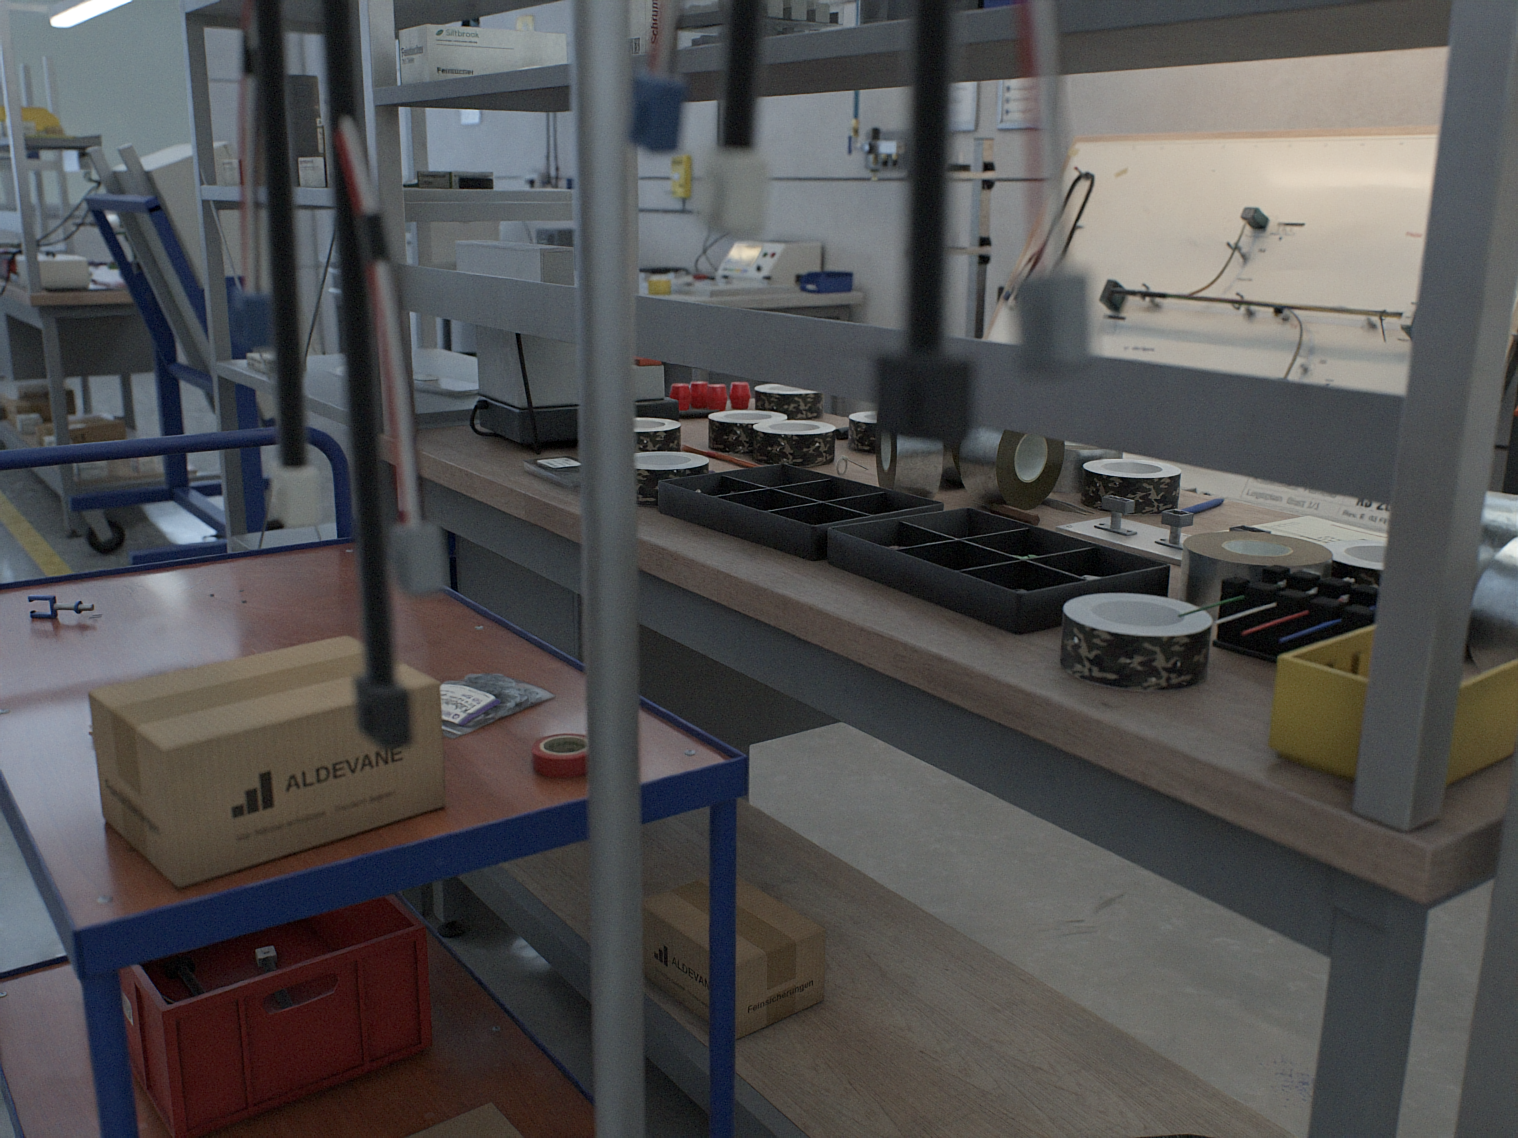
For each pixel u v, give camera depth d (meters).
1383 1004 0.981
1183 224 3.749
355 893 1.075
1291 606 1.215
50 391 5.129
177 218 4.238
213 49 9.781
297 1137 1.578
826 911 2.201
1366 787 0.929
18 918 2.561
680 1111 2.045
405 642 1.594
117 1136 1.016
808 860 2.366
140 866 1.070
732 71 0.463
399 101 2.060
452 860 1.117
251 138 0.640
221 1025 1.560
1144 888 2.707
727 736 2.218
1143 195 3.892
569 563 1.902
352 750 1.105
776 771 3.231
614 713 0.853
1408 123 3.620
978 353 1.198
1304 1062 2.173
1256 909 1.059
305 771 1.082
